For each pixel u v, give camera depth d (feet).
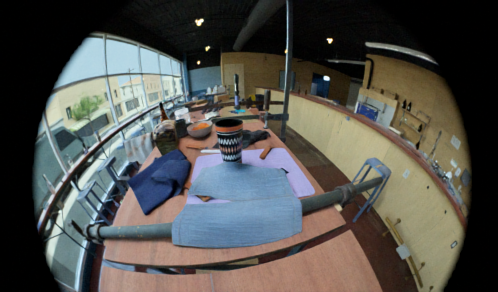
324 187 6.160
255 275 0.679
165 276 0.612
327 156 8.274
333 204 1.070
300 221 0.896
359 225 4.388
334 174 6.954
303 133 10.601
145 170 1.342
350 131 5.805
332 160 7.849
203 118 3.149
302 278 0.645
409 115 4.589
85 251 2.097
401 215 3.248
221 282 0.638
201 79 23.746
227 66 16.559
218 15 6.125
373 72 6.167
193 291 0.574
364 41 5.899
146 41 5.312
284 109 2.220
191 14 4.890
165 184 1.240
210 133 2.267
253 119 2.851
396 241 3.332
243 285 0.631
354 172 6.138
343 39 8.052
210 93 10.172
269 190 1.180
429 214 1.758
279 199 1.044
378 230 4.022
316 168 7.346
